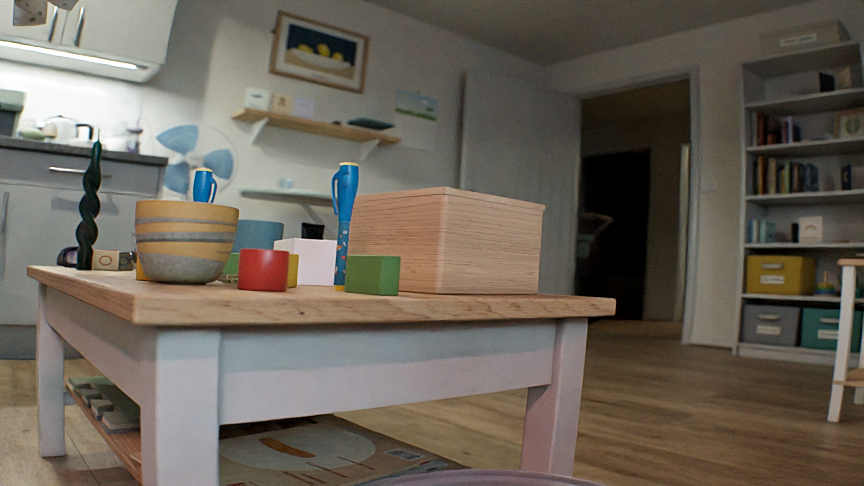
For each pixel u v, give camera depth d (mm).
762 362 2546
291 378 422
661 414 1506
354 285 488
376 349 469
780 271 2656
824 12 2765
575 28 3505
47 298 904
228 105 2776
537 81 4209
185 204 467
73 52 2082
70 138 2128
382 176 3367
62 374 934
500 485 399
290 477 582
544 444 607
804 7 2845
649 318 5314
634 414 1505
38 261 1786
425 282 547
